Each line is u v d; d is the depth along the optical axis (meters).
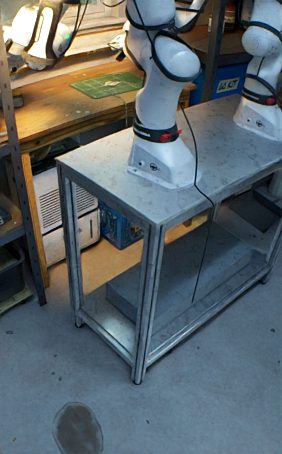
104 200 1.105
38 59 0.923
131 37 0.806
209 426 1.619
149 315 1.340
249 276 1.828
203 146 1.192
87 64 1.626
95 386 1.717
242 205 2.326
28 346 1.822
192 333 1.848
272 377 1.728
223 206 2.322
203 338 1.834
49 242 1.883
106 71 1.604
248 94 1.177
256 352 1.794
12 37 0.948
